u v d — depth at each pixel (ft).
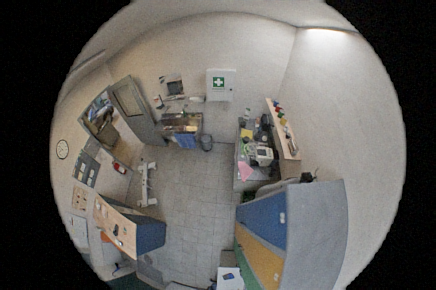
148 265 2.749
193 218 5.581
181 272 3.164
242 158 4.695
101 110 7.695
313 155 2.269
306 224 0.847
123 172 5.231
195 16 1.334
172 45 2.443
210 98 4.743
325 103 1.648
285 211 1.056
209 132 7.785
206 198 6.363
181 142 6.038
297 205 0.997
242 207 3.962
